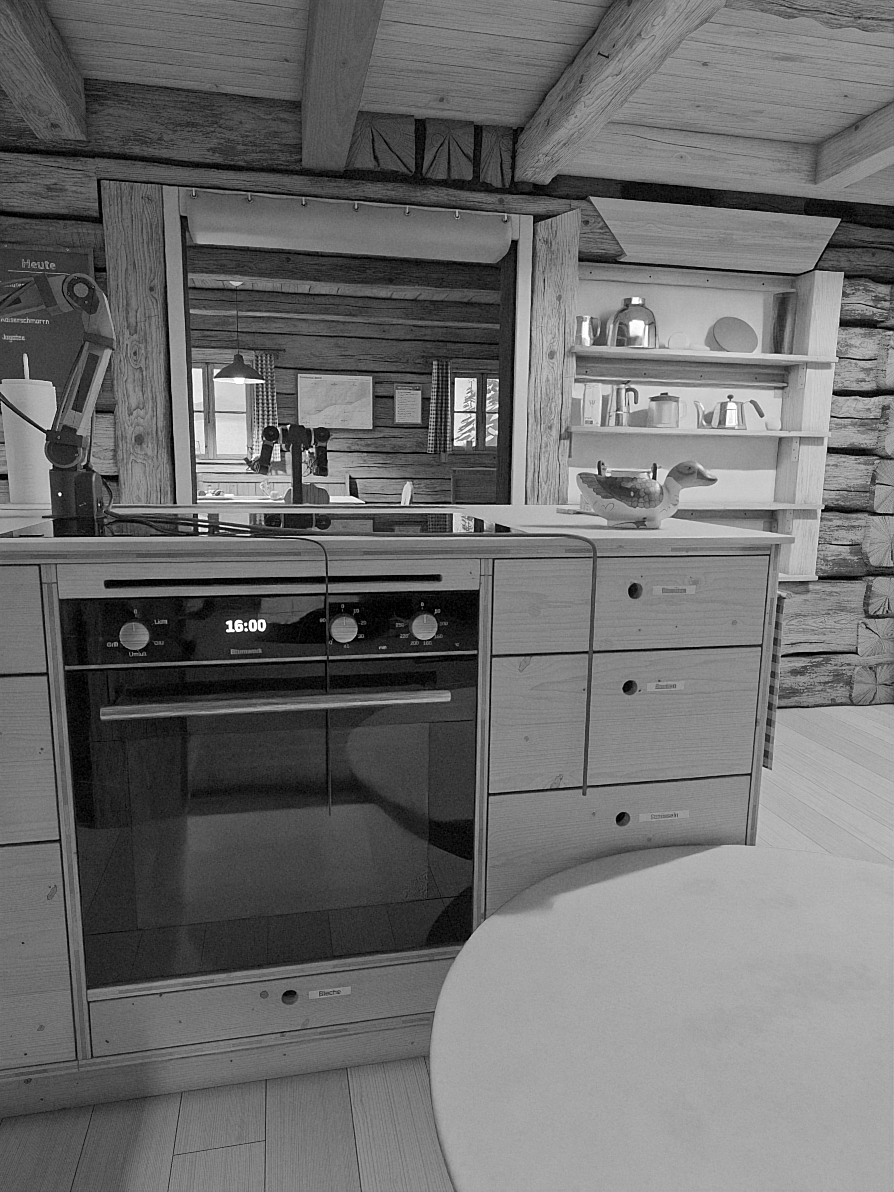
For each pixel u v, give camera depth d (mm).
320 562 1153
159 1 2039
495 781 1272
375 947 1277
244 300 5497
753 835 1394
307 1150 1192
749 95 2514
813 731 3111
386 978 1291
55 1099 1255
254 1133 1221
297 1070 1336
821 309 3100
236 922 1220
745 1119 789
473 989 979
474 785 1276
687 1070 852
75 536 1132
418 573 1187
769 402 3273
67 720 1120
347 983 1278
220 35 2199
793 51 2244
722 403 3104
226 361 6219
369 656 1192
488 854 1291
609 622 1266
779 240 3008
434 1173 1156
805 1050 884
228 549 1123
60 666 1102
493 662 1236
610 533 1300
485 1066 854
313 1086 1314
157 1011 1218
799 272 3112
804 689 3396
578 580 1243
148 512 1658
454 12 2072
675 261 2970
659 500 1385
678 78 2409
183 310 2612
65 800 1135
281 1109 1267
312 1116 1254
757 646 1336
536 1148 753
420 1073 1345
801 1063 864
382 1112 1263
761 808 2404
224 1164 1167
